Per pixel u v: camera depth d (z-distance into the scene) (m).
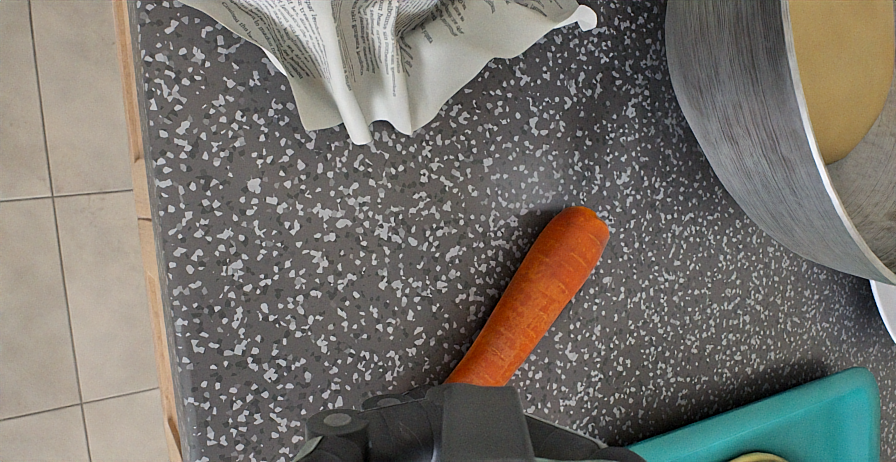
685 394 0.355
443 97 0.250
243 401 0.239
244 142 0.236
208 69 0.229
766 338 0.389
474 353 0.271
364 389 0.262
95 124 1.010
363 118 0.232
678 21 0.268
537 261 0.280
